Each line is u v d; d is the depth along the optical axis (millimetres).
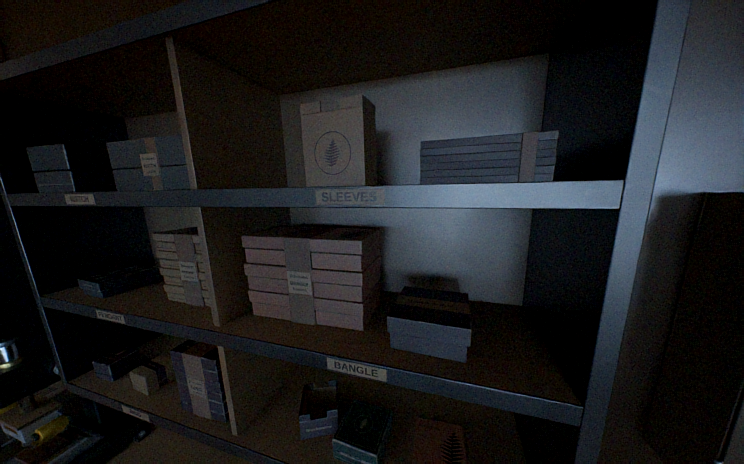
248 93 378
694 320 316
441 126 377
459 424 399
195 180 306
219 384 392
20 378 550
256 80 387
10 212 432
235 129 358
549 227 299
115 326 573
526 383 237
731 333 274
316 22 256
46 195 388
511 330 326
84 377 515
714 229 296
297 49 304
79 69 344
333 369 284
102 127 538
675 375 338
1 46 666
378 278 393
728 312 278
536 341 302
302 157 457
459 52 317
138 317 380
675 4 148
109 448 655
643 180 169
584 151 227
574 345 230
